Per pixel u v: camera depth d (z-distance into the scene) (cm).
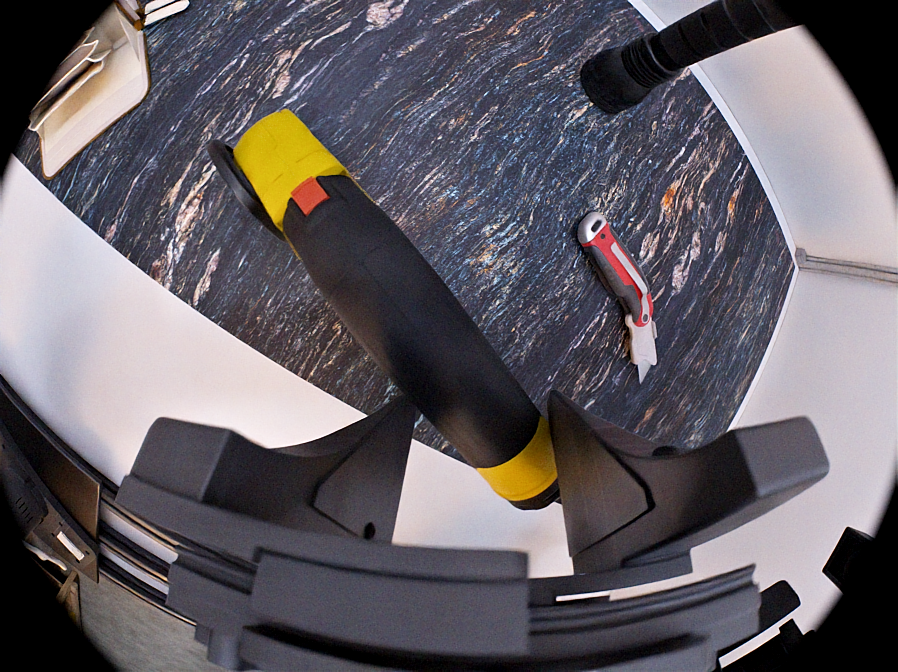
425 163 22.1
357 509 8.4
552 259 25.9
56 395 17.4
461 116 21.9
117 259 17.7
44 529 15.0
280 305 21.8
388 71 19.9
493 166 23.3
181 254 19.2
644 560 6.3
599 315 28.1
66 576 84.2
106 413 19.3
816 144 20.7
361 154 21.0
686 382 33.2
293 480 5.7
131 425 20.2
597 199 25.8
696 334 32.1
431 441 26.7
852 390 23.6
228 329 21.2
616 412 31.0
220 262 20.1
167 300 19.5
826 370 28.6
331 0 17.2
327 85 19.2
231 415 22.4
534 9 20.8
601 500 8.0
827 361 28.9
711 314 32.3
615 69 19.5
